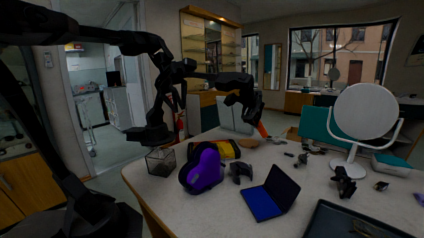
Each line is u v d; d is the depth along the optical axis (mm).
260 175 503
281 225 314
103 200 299
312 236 266
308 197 385
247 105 557
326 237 256
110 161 1961
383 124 363
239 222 335
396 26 2130
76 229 217
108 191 1396
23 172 835
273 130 2867
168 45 2037
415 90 2123
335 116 484
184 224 335
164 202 403
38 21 139
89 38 238
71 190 205
